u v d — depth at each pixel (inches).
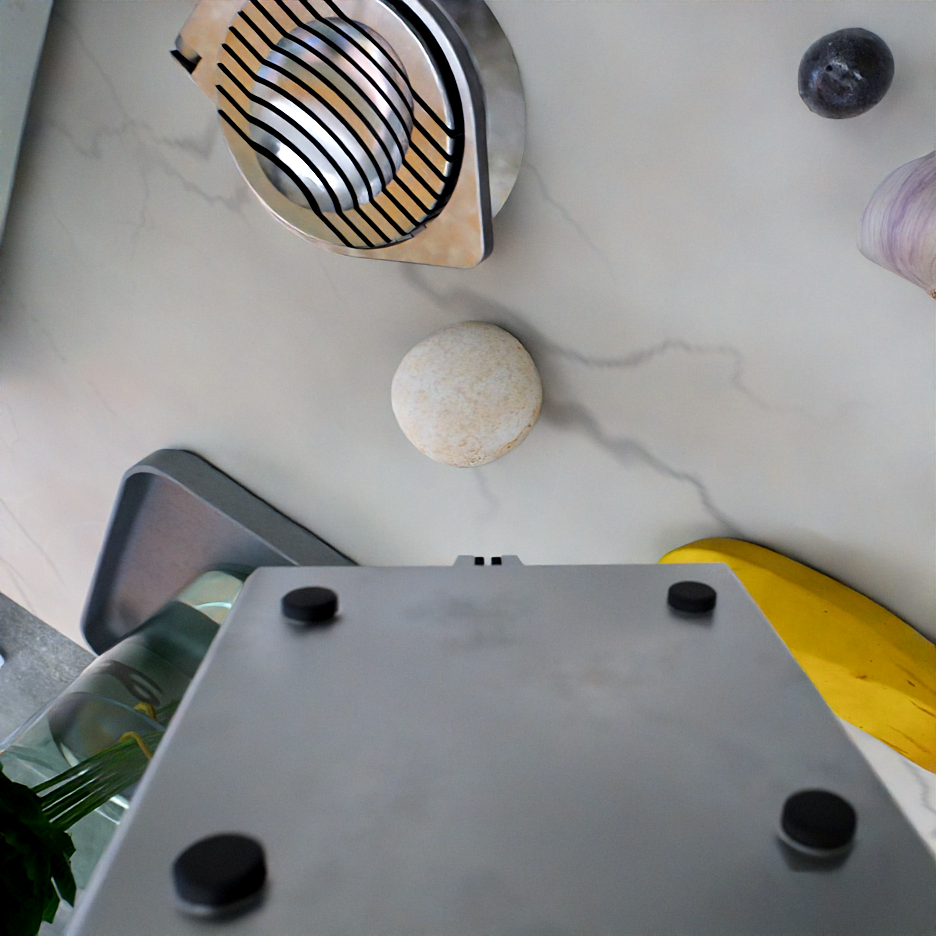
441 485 14.39
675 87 10.67
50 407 15.18
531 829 2.63
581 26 10.50
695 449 13.18
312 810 2.59
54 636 77.45
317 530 15.41
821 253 11.38
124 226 13.03
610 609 4.14
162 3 11.20
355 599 3.96
